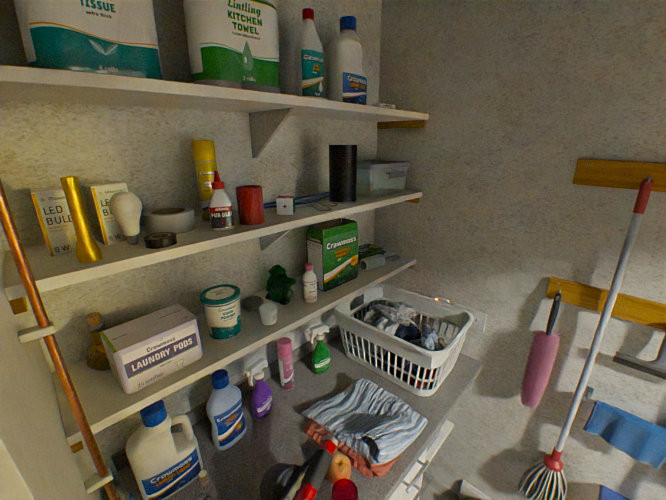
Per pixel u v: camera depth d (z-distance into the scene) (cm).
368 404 108.6
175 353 72.7
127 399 65.3
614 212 92.1
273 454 94.9
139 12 55.4
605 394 104.9
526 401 117.4
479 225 122.0
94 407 63.0
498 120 108.2
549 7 90.4
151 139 77.8
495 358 130.6
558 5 88.8
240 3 68.1
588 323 103.8
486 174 115.5
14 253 42.3
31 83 42.8
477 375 132.0
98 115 68.8
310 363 135.3
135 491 83.4
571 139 95.1
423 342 124.2
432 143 127.1
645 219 87.4
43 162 63.7
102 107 69.0
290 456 94.3
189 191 87.9
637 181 85.6
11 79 41.0
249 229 77.0
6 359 32.7
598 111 88.9
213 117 88.0
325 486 85.7
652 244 87.6
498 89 105.7
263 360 104.4
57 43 48.3
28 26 46.7
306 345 139.1
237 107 80.4
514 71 101.1
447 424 153.7
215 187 72.0
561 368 113.1
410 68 125.5
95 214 63.7
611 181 89.7
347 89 101.7
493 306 125.9
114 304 80.0
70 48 49.5
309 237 112.0
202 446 97.2
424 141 129.2
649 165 83.0
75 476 50.3
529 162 104.8
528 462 130.9
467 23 107.0
